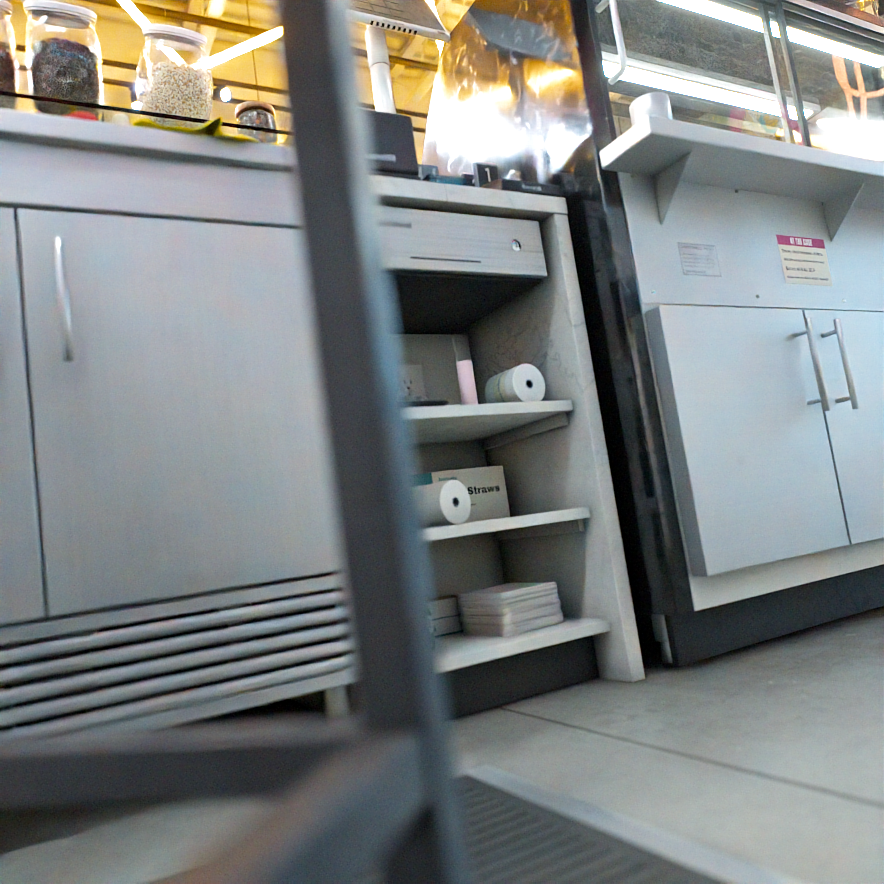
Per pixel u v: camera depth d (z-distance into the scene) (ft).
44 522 2.815
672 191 4.208
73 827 2.885
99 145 3.116
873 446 4.721
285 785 1.025
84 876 2.390
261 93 17.475
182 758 1.082
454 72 5.374
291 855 0.646
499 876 1.965
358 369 1.025
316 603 3.265
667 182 4.236
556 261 4.255
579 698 3.770
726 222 4.585
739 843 1.988
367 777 0.807
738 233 4.621
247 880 0.591
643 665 4.323
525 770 2.805
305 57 1.086
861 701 3.066
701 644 4.098
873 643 4.060
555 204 4.251
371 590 0.998
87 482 2.908
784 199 4.908
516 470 4.740
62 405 2.912
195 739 1.090
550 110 4.467
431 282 4.018
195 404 3.154
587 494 4.154
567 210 4.392
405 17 4.974
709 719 3.114
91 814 3.014
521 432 4.586
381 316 1.062
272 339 3.365
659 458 3.984
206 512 3.101
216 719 4.501
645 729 3.101
